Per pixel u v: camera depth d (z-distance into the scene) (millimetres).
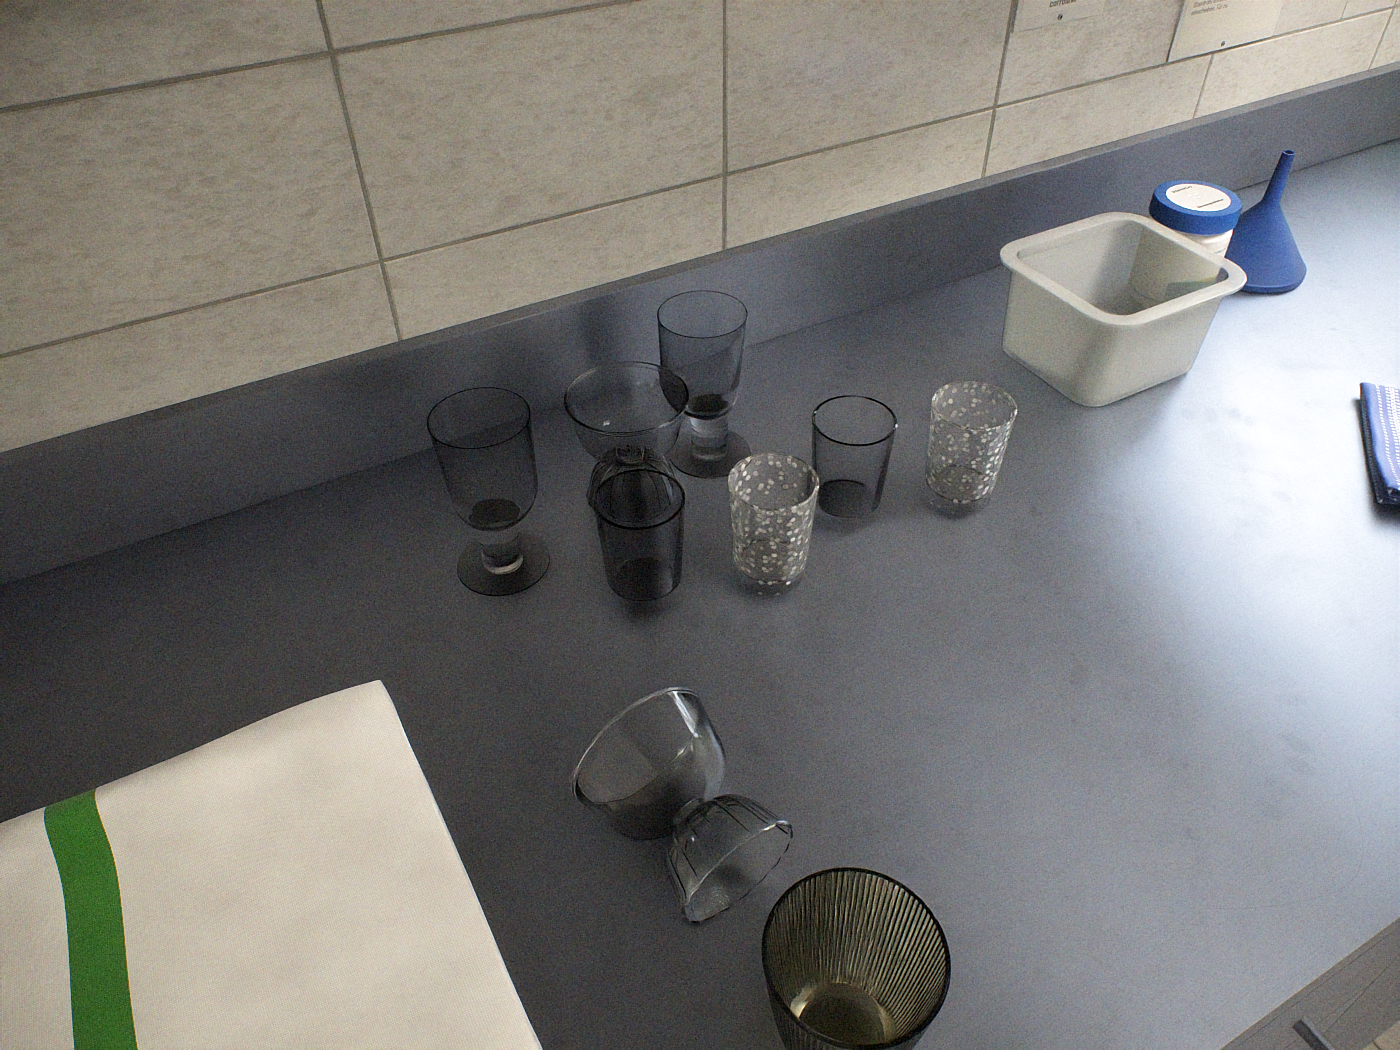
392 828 631
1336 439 911
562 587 786
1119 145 1124
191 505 829
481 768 669
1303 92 1231
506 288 874
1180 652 736
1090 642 743
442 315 859
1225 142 1203
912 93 963
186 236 726
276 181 734
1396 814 640
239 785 646
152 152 685
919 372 990
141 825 627
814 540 822
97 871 611
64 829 617
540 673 726
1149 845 626
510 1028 545
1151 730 687
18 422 744
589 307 904
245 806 641
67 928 585
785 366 999
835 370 993
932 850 625
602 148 842
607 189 866
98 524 800
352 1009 553
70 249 695
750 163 920
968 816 641
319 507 855
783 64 878
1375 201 1244
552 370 924
